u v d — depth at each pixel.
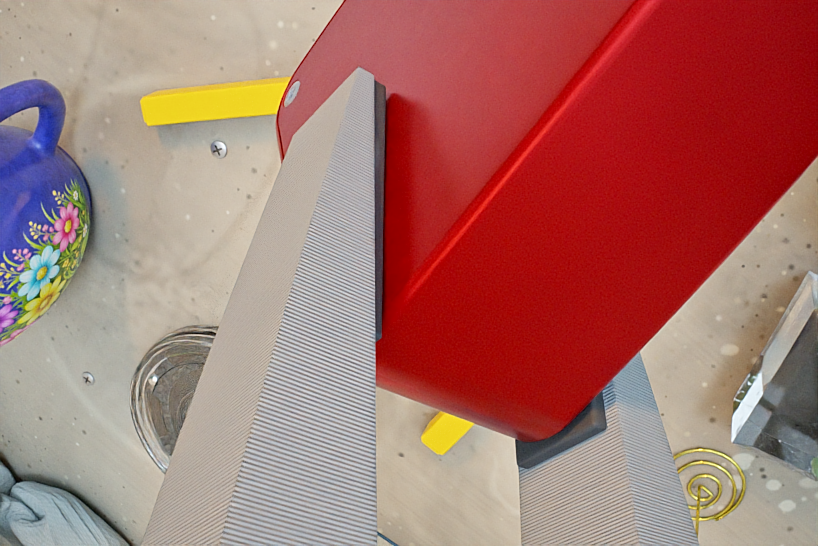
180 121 0.377
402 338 0.081
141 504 0.501
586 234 0.079
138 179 0.412
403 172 0.088
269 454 0.063
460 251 0.077
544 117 0.072
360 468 0.067
